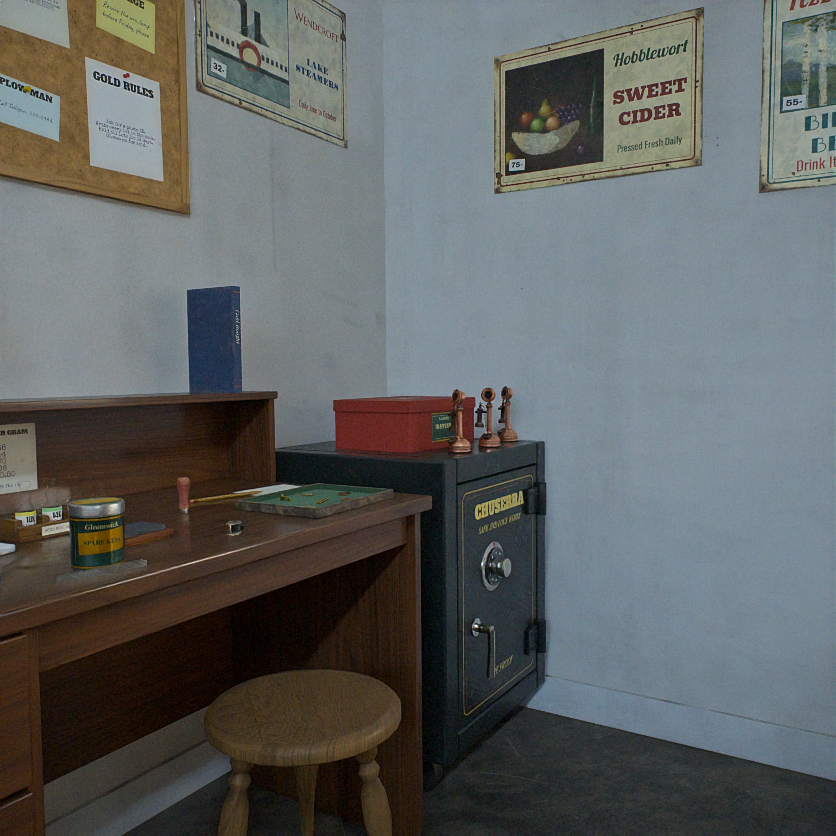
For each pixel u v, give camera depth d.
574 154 2.221
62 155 1.588
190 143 1.880
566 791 1.911
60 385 1.608
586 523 2.268
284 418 2.187
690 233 2.069
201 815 1.822
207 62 1.914
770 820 1.781
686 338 2.090
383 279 2.578
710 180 2.036
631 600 2.210
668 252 2.102
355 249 2.445
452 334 2.466
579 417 2.261
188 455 1.860
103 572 1.040
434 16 2.436
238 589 1.244
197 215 1.904
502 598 2.043
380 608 1.713
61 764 1.571
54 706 1.555
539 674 2.259
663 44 2.075
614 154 2.161
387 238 2.575
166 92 1.804
